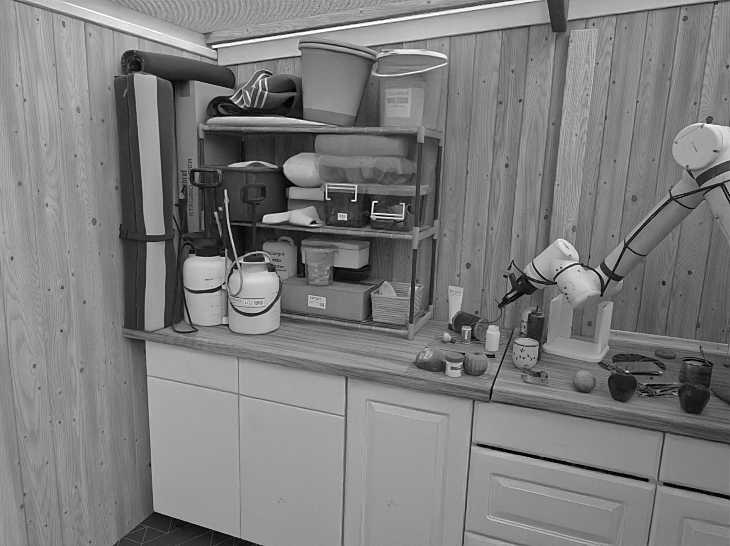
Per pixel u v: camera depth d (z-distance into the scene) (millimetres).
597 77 1976
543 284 1894
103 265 2006
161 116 1976
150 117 1929
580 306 1795
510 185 2150
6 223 1644
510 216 2171
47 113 1734
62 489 1935
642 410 1501
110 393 2101
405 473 1806
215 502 2129
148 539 2242
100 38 1894
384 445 1816
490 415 1665
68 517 1972
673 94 1902
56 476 1908
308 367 1844
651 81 1918
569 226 2054
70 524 1983
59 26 1742
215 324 2149
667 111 1917
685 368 1652
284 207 2396
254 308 2032
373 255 2409
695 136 1403
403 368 1777
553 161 2078
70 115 1813
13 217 1663
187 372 2065
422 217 2300
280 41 2377
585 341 2082
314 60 2019
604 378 1721
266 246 2431
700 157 1397
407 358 1869
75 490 1989
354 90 2070
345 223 2156
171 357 2081
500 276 2226
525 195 2136
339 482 1905
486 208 2199
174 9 2113
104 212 1986
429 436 1751
